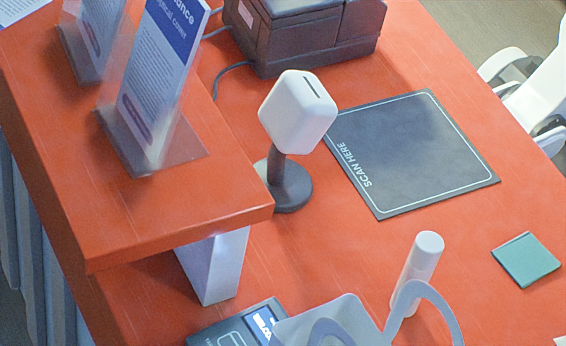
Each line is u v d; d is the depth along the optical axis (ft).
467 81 5.222
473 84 5.214
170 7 3.417
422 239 3.895
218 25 5.201
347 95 5.009
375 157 4.748
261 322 3.940
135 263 4.153
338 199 4.555
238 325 3.931
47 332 5.982
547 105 7.855
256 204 3.666
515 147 4.957
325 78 5.064
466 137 4.934
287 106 4.112
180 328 3.984
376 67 5.180
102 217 3.517
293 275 4.241
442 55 5.326
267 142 4.715
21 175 5.007
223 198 3.660
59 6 4.200
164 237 3.515
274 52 4.838
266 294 4.156
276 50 4.835
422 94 5.086
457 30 10.244
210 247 3.798
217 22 5.215
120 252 3.456
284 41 4.814
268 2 4.691
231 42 5.131
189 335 3.969
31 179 4.793
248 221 3.690
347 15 4.889
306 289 4.204
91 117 3.817
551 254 4.519
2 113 5.061
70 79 3.931
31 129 3.730
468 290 4.332
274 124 4.165
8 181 5.679
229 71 4.989
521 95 7.964
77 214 3.508
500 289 4.362
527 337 4.216
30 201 5.065
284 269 4.254
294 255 4.310
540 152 4.963
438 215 4.586
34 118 3.768
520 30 10.417
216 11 5.250
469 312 4.256
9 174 5.641
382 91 5.068
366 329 3.201
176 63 3.436
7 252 6.152
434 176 4.728
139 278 4.107
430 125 4.948
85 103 3.859
